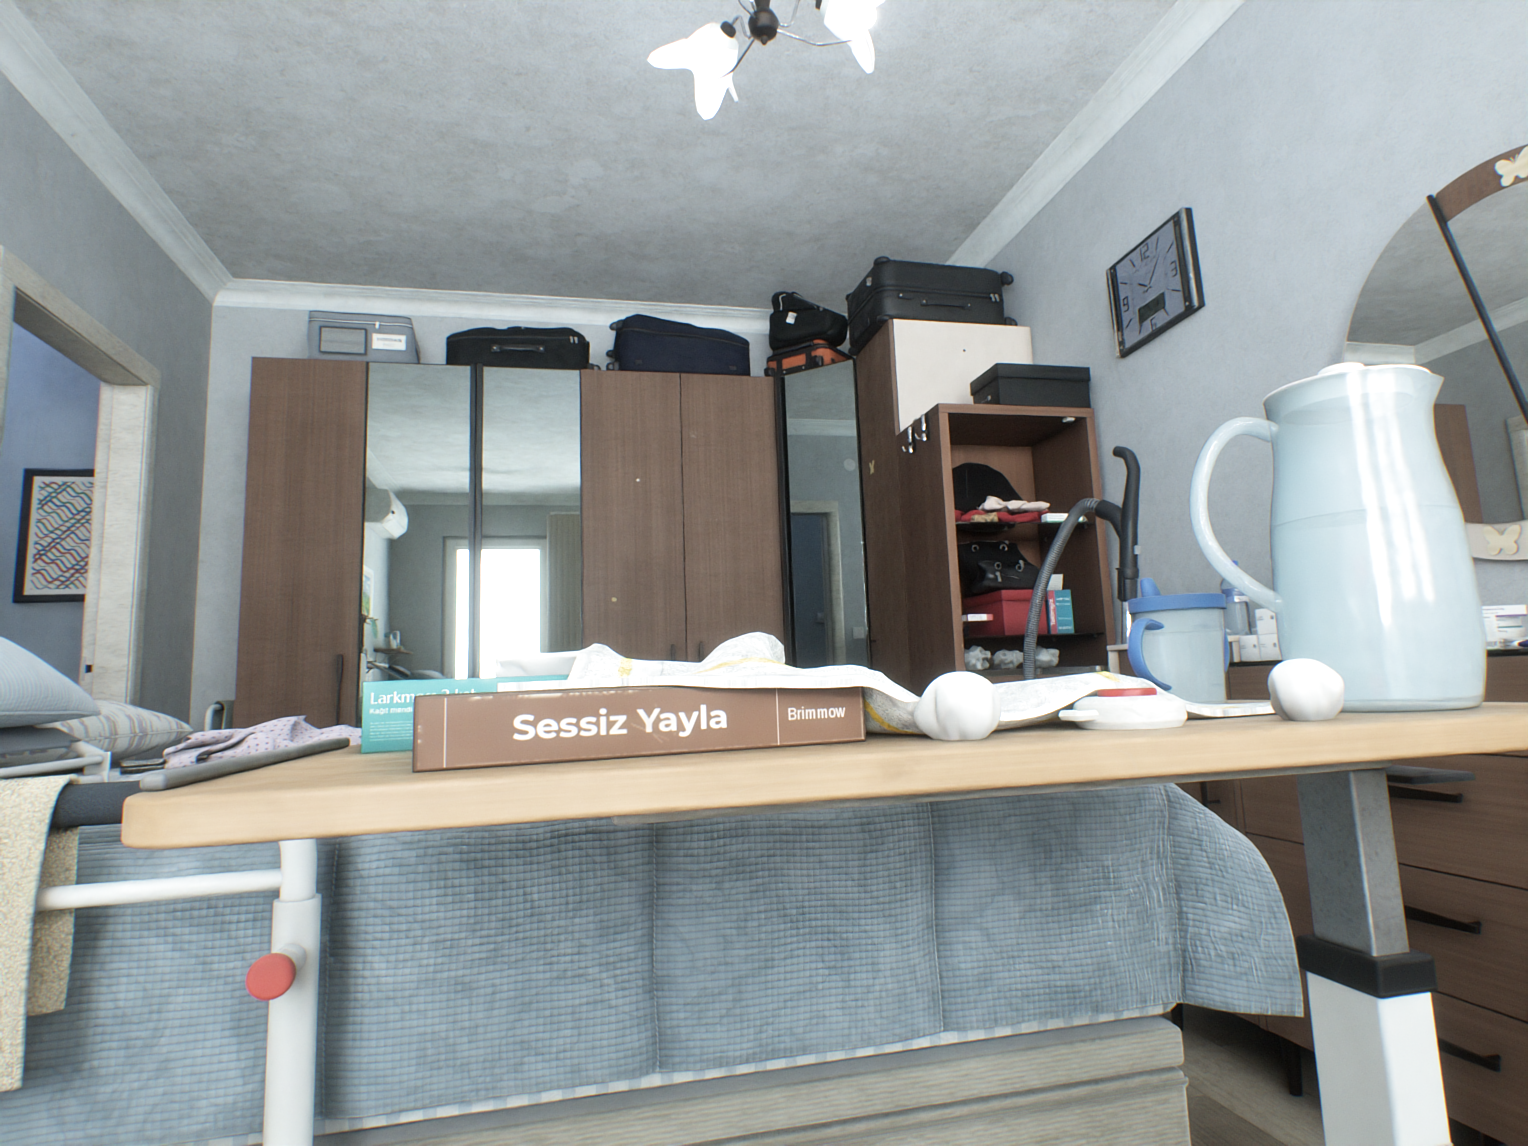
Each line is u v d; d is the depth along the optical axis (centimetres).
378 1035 76.5
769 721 46.2
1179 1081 93.0
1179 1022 220.0
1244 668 190.4
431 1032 77.5
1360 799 65.3
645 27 271.1
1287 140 243.4
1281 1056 203.4
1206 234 274.4
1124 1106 91.6
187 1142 72.3
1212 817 97.6
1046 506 326.4
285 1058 68.2
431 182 348.2
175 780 37.4
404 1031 76.9
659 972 83.3
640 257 415.3
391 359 392.4
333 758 53.4
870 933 87.0
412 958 78.0
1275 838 183.1
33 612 391.6
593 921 82.0
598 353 465.6
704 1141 83.1
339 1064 75.9
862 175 355.2
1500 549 186.3
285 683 358.0
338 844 79.4
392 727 58.1
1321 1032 67.3
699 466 409.7
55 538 396.8
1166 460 293.4
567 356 409.6
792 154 339.2
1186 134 282.9
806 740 46.7
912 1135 86.4
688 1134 81.9
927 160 346.6
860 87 302.4
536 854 81.8
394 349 392.9
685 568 401.3
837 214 384.1
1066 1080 90.7
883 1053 89.7
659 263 421.9
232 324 427.4
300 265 409.7
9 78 269.6
